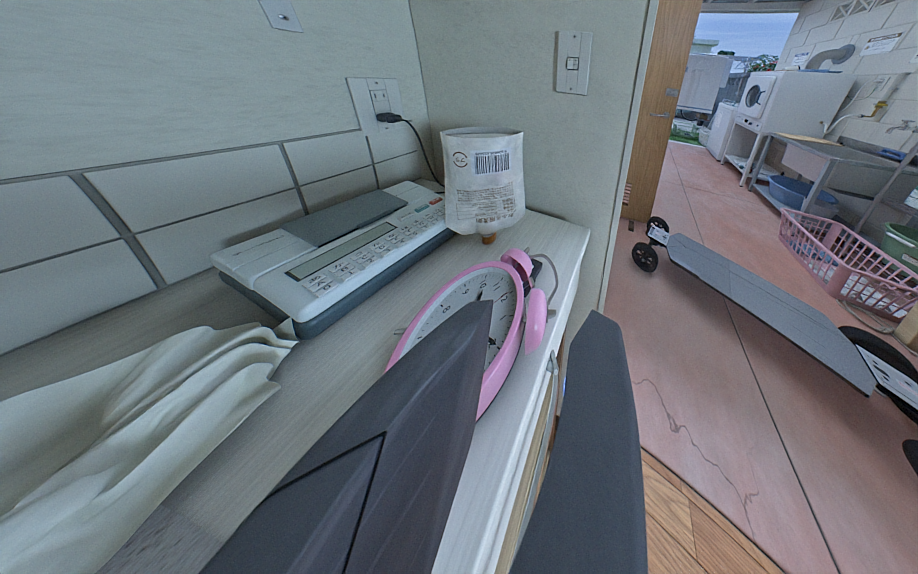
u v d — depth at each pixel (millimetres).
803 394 877
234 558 52
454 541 170
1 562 173
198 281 312
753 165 2600
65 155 261
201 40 291
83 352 264
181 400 213
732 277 1094
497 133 344
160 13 276
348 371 230
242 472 196
